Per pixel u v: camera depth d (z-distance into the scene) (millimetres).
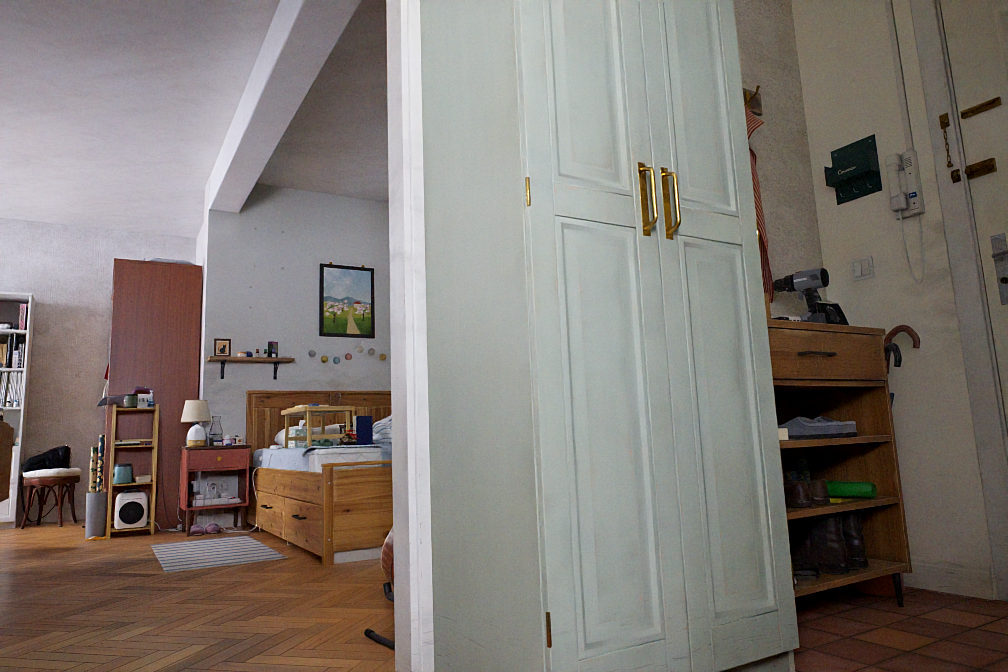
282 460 4134
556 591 1226
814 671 1555
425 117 1798
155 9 3199
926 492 2292
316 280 5490
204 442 4580
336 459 3397
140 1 3137
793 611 1532
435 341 1676
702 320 1534
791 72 2768
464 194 1576
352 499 3273
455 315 1587
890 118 2460
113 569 3283
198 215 6055
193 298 5168
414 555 1633
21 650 1967
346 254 5655
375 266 5770
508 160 1407
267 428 5072
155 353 4976
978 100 2210
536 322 1297
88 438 5975
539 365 1285
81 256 6168
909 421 2353
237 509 4860
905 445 2360
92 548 4035
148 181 5243
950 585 2199
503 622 1338
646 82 1561
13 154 4672
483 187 1497
